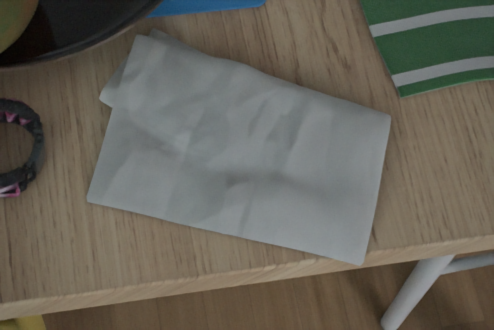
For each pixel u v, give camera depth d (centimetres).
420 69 80.6
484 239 75.0
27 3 72.1
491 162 77.7
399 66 80.5
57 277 70.3
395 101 79.4
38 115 73.2
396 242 73.9
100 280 70.5
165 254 71.8
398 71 80.3
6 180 70.6
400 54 81.1
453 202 75.8
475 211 75.6
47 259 70.8
